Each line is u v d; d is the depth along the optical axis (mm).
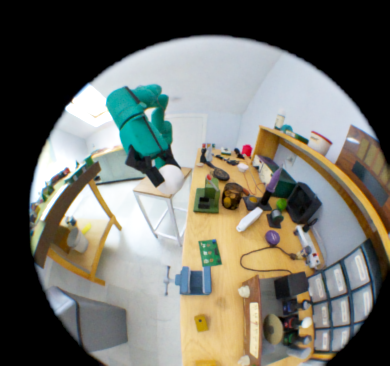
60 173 413
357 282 115
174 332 644
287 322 168
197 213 452
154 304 783
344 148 139
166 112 1245
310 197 370
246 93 843
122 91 95
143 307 739
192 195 518
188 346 170
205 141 1732
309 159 417
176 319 730
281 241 403
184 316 226
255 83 631
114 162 1475
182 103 1092
